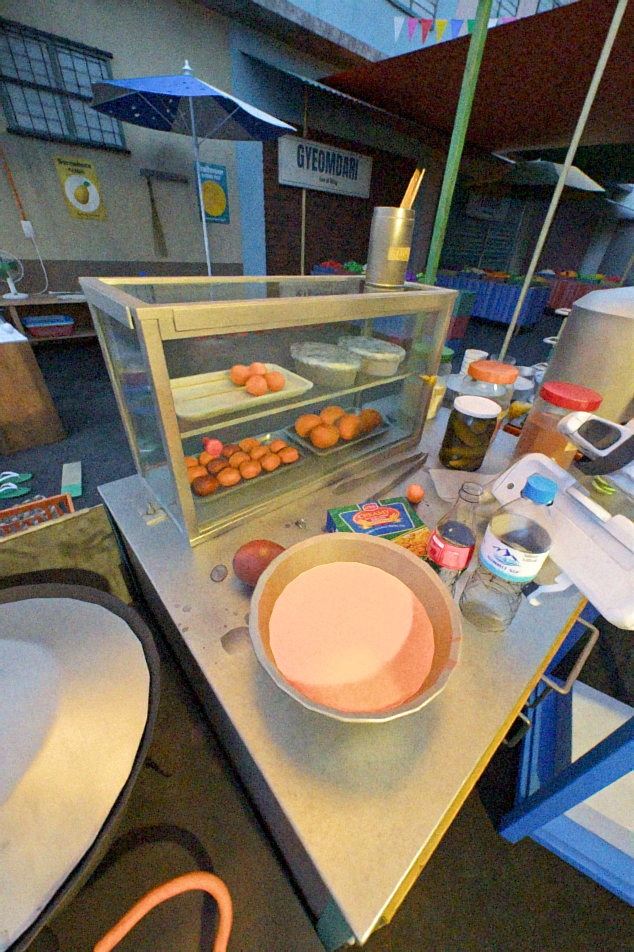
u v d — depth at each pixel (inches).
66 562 22.98
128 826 17.84
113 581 26.07
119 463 84.57
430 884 32.91
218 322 14.66
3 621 16.90
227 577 18.28
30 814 11.48
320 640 13.70
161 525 21.01
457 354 181.87
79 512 21.76
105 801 12.34
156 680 15.36
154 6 128.67
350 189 208.93
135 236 155.84
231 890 16.38
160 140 146.59
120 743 13.65
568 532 14.04
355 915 9.52
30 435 86.09
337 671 12.78
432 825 11.10
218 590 17.59
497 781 39.61
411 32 173.27
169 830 17.83
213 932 15.37
